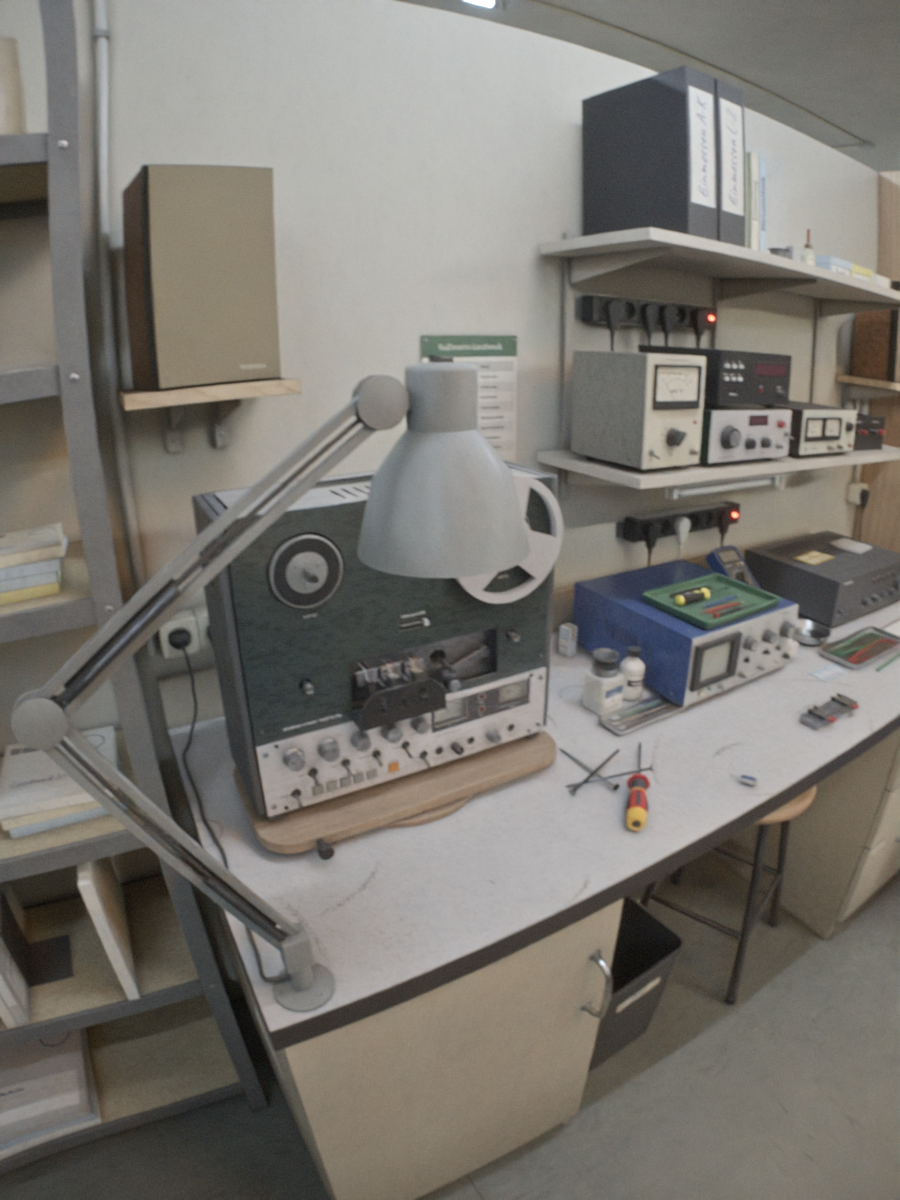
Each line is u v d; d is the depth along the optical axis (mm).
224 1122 1165
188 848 558
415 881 845
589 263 1239
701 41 2018
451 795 971
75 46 551
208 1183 1032
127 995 966
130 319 877
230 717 921
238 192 790
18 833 848
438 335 1214
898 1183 970
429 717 966
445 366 515
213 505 805
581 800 997
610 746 1130
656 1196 1010
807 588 1591
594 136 1162
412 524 525
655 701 1259
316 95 961
